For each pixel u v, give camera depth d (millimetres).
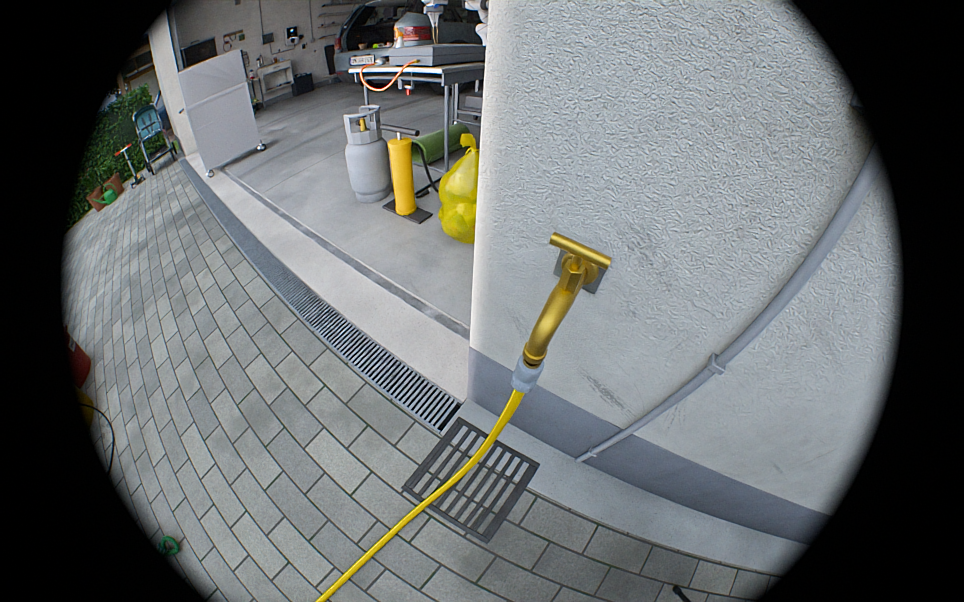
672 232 253
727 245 221
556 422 636
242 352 859
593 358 434
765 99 127
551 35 197
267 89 3813
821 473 232
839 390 177
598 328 391
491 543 560
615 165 249
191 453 558
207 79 1355
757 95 130
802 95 102
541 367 344
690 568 438
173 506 408
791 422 251
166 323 872
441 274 1186
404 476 673
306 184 1682
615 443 555
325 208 1485
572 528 585
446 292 1124
